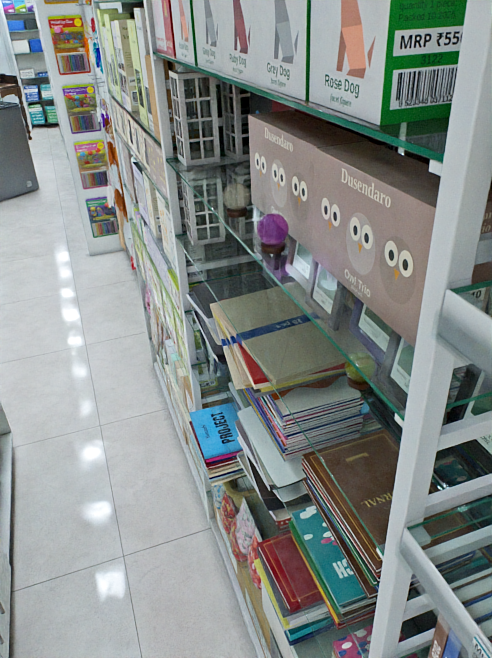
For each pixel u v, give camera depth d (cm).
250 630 175.9
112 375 307.1
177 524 218.1
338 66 51.1
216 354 134.1
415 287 57.9
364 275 68.2
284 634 128.9
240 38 73.2
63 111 393.2
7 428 253.6
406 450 51.8
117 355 324.3
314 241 80.6
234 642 177.3
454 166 37.1
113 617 186.3
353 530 83.4
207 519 219.5
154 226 191.0
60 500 231.3
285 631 122.9
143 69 147.7
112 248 456.8
